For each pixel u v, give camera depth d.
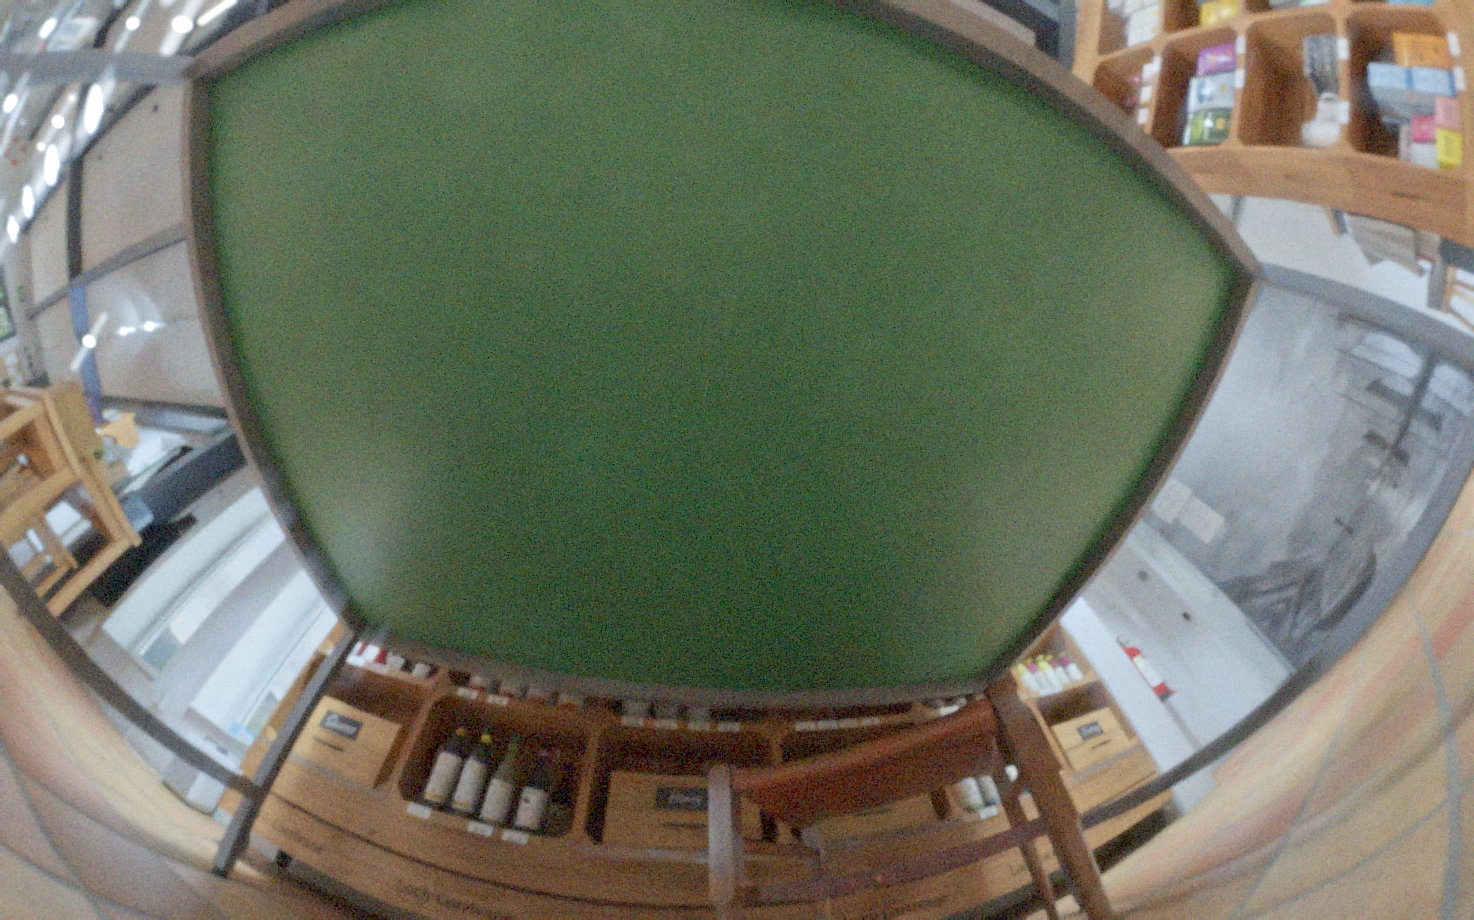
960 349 0.443
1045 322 0.421
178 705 0.509
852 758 0.446
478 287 0.375
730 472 0.525
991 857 0.629
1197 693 1.307
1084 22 0.708
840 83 0.284
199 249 0.234
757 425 0.490
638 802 0.747
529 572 0.616
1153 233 0.340
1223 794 0.480
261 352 0.364
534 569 0.612
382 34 0.192
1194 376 0.460
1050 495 0.584
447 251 0.348
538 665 0.784
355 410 0.436
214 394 1.887
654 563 0.610
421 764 0.706
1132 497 0.604
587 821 0.698
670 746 1.006
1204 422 1.608
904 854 0.663
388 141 0.267
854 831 0.733
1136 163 0.284
